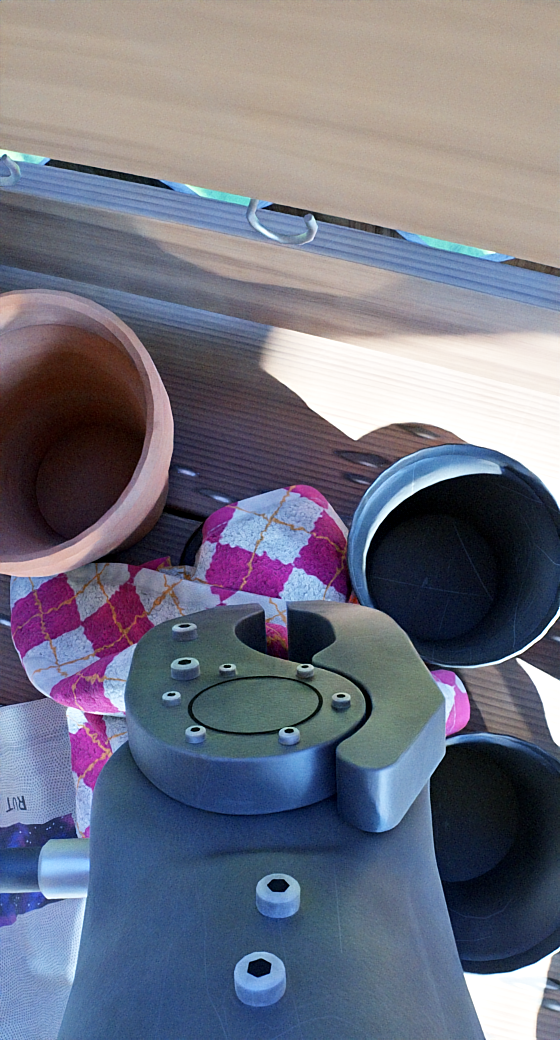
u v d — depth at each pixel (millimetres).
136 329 453
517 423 428
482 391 433
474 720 398
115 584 373
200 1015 81
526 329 347
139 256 384
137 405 371
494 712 398
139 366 323
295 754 123
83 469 430
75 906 350
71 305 331
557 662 401
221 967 88
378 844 118
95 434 434
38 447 424
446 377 436
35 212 366
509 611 372
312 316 398
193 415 440
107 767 144
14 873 137
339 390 438
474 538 414
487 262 330
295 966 88
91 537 309
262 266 360
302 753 123
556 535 336
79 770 365
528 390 432
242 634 199
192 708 141
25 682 415
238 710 140
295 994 84
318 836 118
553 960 372
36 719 401
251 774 122
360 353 442
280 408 438
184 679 155
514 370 392
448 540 414
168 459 337
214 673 158
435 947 104
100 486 427
